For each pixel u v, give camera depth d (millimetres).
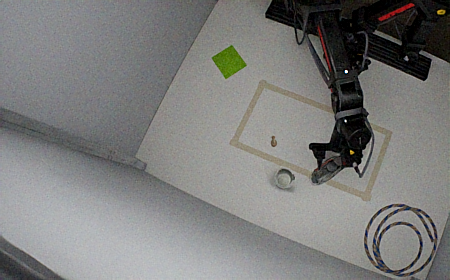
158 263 269
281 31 1194
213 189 1061
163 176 1069
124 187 567
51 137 605
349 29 964
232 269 367
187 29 1095
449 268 878
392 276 993
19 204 219
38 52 519
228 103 1129
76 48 619
